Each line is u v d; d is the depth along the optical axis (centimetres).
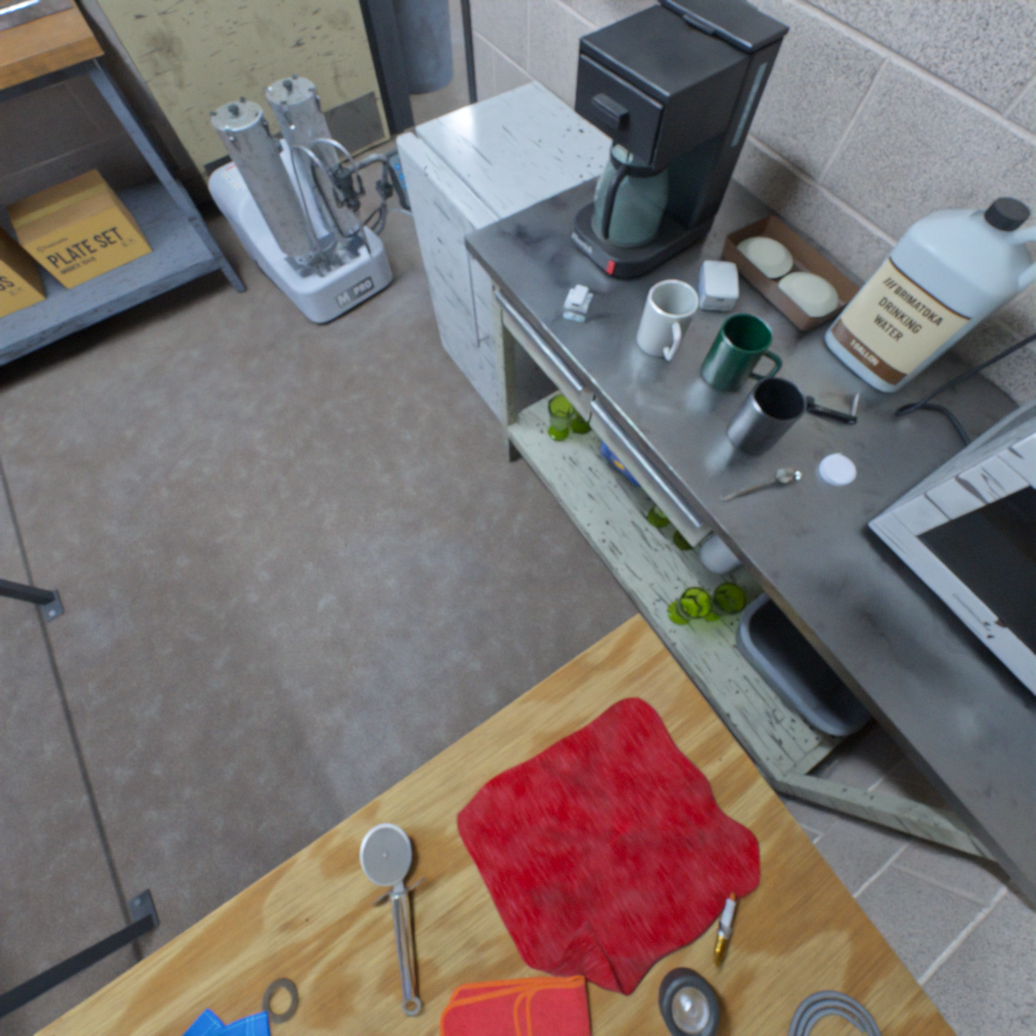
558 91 132.9
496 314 111.5
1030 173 65.0
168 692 147.7
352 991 51.2
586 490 145.6
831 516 72.0
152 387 191.5
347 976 51.7
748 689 123.9
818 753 119.8
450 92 267.7
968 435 77.3
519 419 157.4
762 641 128.1
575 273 91.1
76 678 149.3
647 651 64.7
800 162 89.9
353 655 151.8
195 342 200.1
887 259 69.0
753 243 90.5
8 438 183.0
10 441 182.4
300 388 190.8
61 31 127.7
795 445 76.7
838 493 73.5
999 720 61.1
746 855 55.7
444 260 138.3
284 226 168.0
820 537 70.8
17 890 128.1
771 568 69.0
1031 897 55.7
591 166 115.5
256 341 200.1
